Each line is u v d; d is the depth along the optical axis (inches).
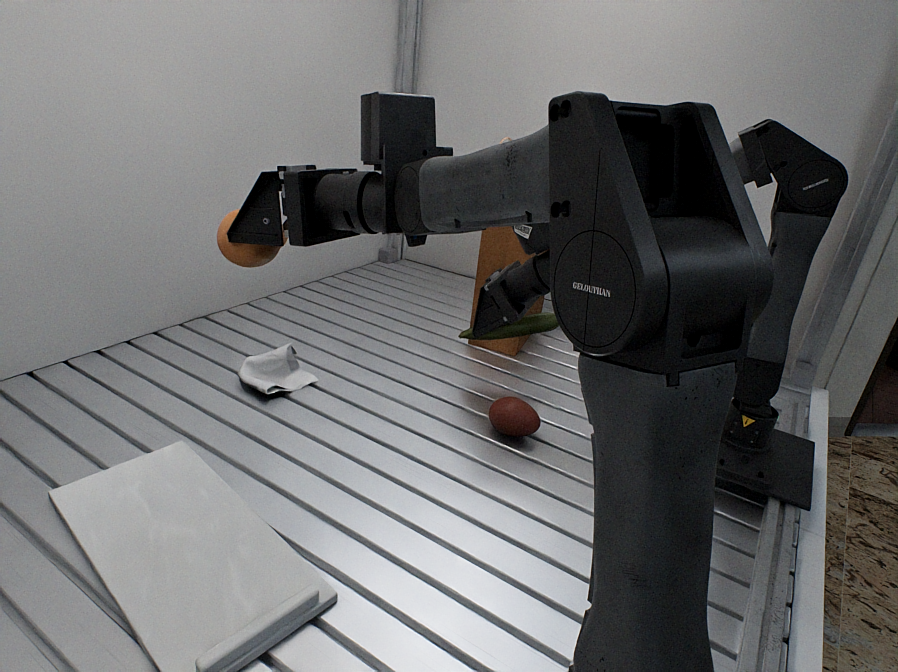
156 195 39.54
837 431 101.76
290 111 47.06
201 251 43.93
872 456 97.05
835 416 100.40
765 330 29.06
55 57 32.10
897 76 37.72
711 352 10.41
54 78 32.37
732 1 41.34
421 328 47.78
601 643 12.11
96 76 34.15
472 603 23.05
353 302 51.52
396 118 19.77
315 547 24.94
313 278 55.46
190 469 28.17
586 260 10.31
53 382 35.14
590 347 10.48
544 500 29.10
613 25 46.07
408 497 28.41
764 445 31.42
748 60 41.88
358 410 35.27
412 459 31.65
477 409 36.60
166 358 39.13
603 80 47.75
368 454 31.31
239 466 29.77
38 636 20.60
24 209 33.07
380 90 55.43
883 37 37.51
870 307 91.41
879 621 65.26
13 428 30.67
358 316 48.70
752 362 29.84
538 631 22.07
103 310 38.83
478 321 37.02
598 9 46.32
